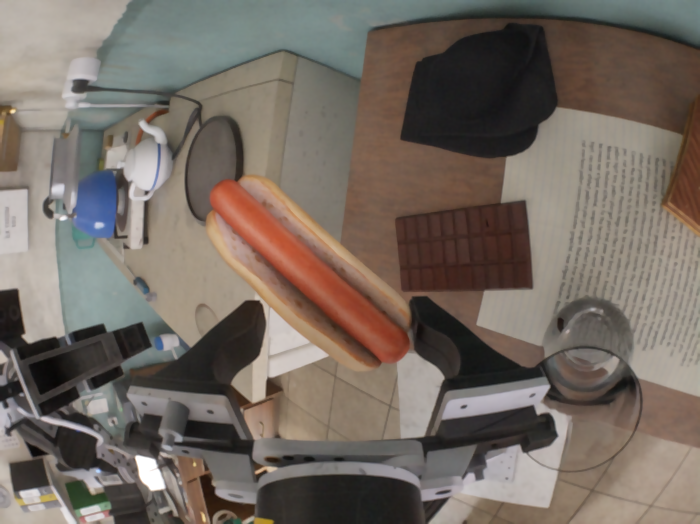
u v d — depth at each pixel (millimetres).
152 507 349
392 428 1484
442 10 284
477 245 301
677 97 159
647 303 206
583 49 211
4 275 1121
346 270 178
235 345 156
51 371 153
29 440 216
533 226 272
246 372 588
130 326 193
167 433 100
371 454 96
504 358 137
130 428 112
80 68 398
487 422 114
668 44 148
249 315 168
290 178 540
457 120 298
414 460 94
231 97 554
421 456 97
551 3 204
